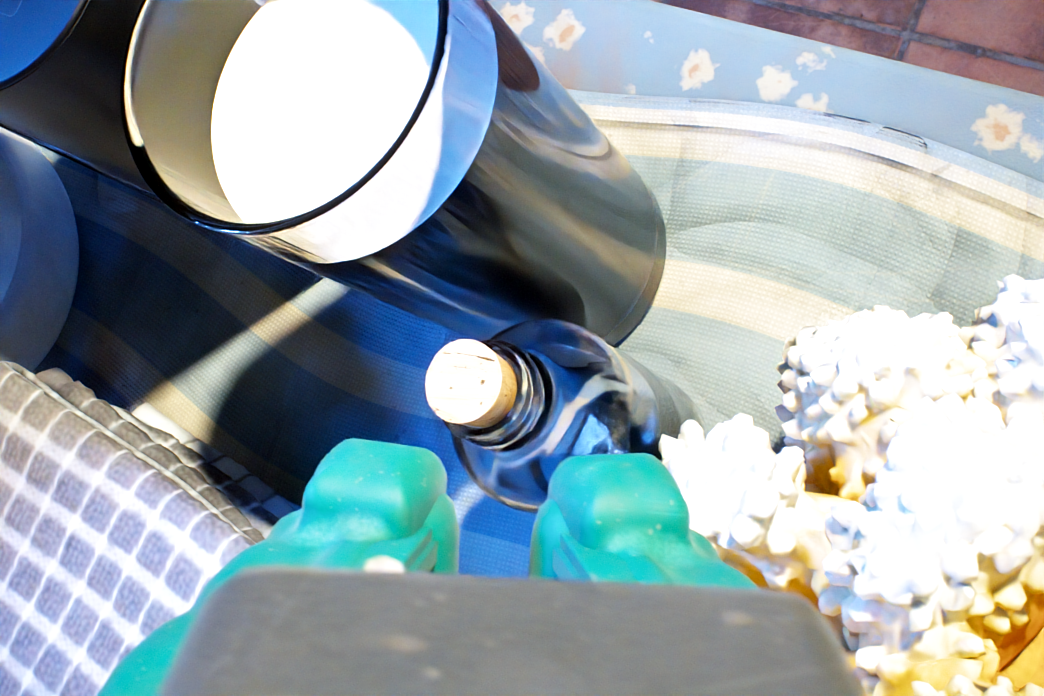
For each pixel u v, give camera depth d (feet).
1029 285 0.854
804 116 1.079
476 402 0.770
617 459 0.538
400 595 0.207
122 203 1.357
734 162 1.094
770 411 1.037
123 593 0.980
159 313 1.305
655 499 0.518
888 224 1.031
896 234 1.026
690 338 1.077
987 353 0.796
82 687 0.967
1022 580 0.683
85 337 1.337
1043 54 3.877
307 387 1.216
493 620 0.201
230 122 0.847
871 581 0.673
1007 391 0.743
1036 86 3.864
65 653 0.988
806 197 1.062
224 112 0.850
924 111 1.045
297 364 1.226
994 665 0.673
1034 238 0.984
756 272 1.066
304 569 0.216
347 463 0.522
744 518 0.733
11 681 1.005
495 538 1.106
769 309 1.055
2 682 1.011
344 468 0.519
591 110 1.160
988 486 0.666
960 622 0.676
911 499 0.674
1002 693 0.628
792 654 0.196
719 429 0.818
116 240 1.349
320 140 0.816
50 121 0.902
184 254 1.309
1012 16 3.939
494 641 0.194
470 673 0.185
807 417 0.841
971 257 0.999
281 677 0.181
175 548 0.967
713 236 1.087
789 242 1.060
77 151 0.961
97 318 1.336
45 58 0.843
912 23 4.070
